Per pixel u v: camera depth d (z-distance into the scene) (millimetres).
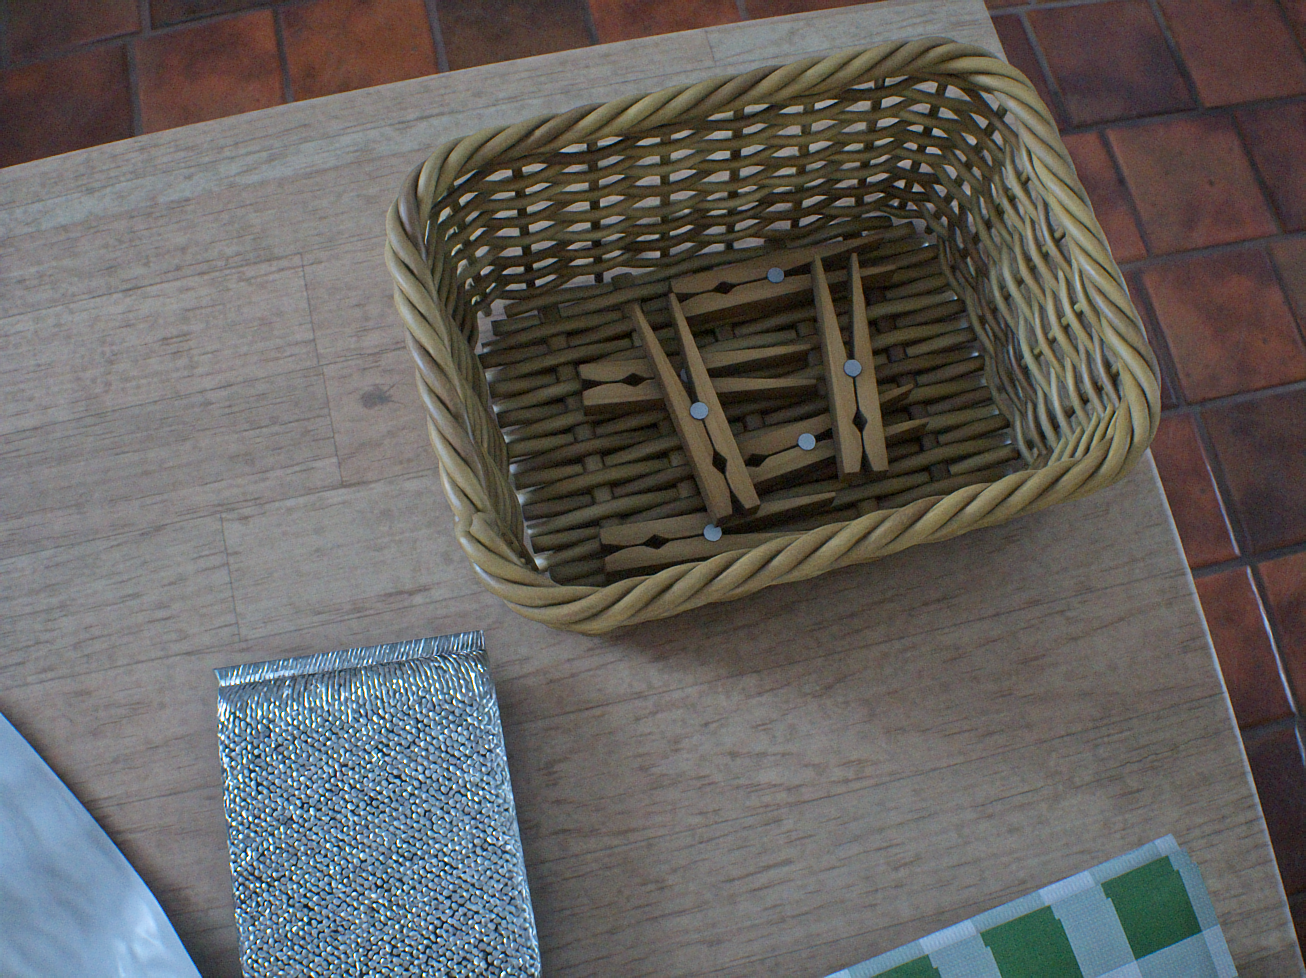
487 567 378
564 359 478
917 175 481
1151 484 481
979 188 466
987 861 441
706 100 424
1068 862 442
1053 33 1612
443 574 463
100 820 435
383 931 409
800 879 438
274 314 488
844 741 452
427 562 464
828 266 491
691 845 440
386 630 457
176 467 471
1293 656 1399
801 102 436
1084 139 1570
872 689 457
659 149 438
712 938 432
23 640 451
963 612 465
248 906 410
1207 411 1476
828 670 458
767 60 526
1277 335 1506
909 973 382
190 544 463
